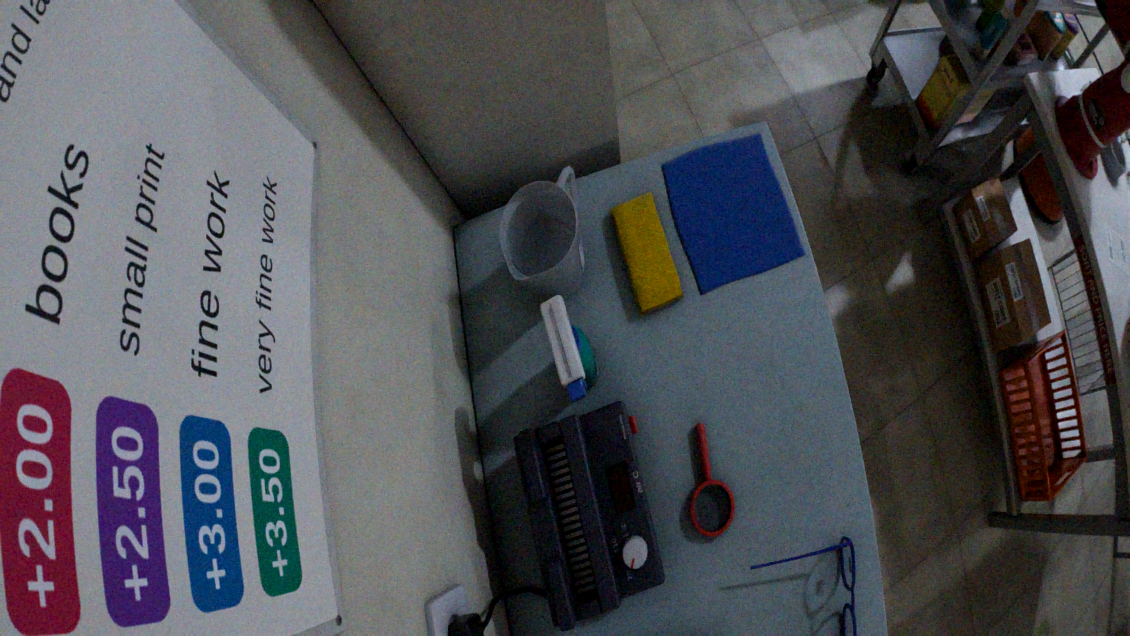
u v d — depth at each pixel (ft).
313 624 0.712
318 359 0.961
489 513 1.965
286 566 0.691
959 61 3.233
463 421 1.915
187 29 0.596
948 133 3.534
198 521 0.515
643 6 5.789
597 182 2.192
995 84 2.763
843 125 4.884
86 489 0.320
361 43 1.379
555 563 1.469
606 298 2.060
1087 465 3.071
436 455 1.570
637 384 1.954
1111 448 2.209
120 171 0.444
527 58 1.690
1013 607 3.102
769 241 1.967
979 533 3.497
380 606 0.998
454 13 1.410
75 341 0.341
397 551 1.154
